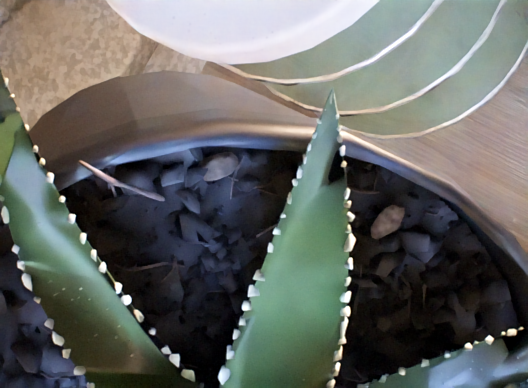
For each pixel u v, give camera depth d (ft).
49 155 0.379
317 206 0.336
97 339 0.372
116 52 3.661
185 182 0.398
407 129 1.508
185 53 1.159
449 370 0.413
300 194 0.331
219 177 0.399
